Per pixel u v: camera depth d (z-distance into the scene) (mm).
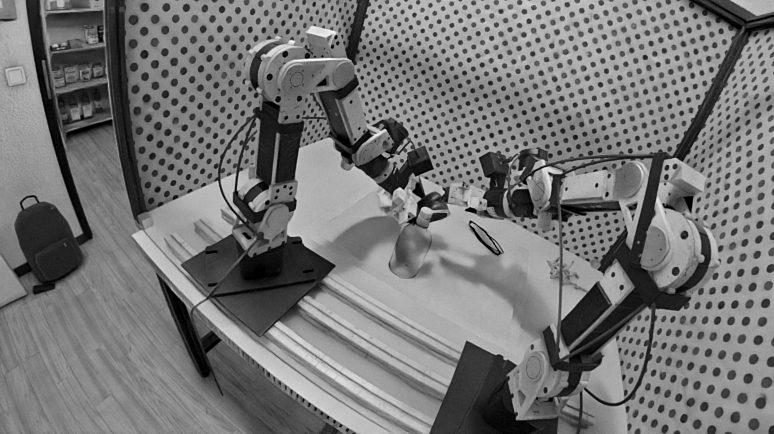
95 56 2198
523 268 845
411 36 965
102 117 2394
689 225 200
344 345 514
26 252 919
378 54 1047
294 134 418
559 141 881
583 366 306
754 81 414
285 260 586
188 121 635
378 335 551
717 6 462
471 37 877
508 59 854
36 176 985
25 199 912
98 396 812
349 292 584
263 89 351
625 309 271
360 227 816
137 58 448
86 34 1946
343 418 404
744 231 372
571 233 974
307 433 1020
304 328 521
